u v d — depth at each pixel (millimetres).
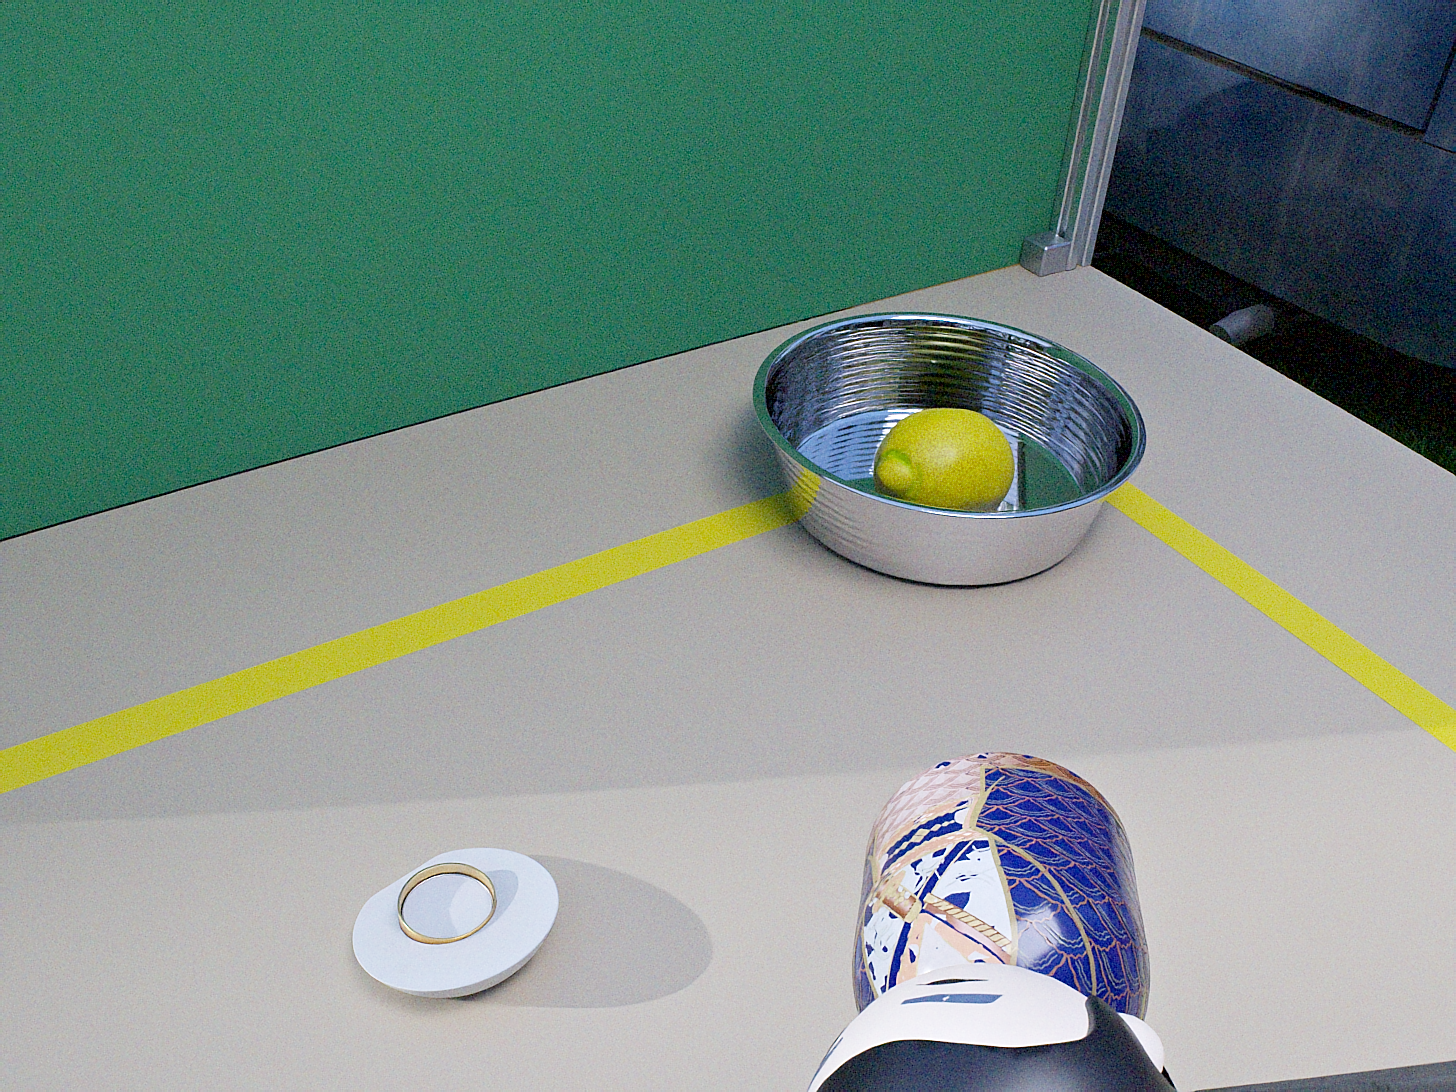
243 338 805
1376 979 592
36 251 709
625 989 571
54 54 661
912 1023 220
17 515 784
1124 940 267
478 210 846
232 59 712
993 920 261
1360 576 830
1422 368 2511
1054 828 285
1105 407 862
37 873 599
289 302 809
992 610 785
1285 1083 205
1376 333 1998
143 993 554
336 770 660
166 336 777
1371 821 668
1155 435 948
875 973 273
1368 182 1883
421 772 662
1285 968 595
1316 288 2036
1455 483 922
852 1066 216
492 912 576
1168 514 871
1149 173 2193
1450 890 634
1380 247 1902
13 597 747
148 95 698
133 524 806
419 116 790
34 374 745
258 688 701
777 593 786
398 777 659
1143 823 660
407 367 880
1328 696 740
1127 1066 211
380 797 648
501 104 815
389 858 619
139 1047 535
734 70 893
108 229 725
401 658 726
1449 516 889
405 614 754
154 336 773
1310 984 589
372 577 778
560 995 567
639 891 613
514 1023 555
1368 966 597
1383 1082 175
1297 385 1018
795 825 649
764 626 763
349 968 571
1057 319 1079
